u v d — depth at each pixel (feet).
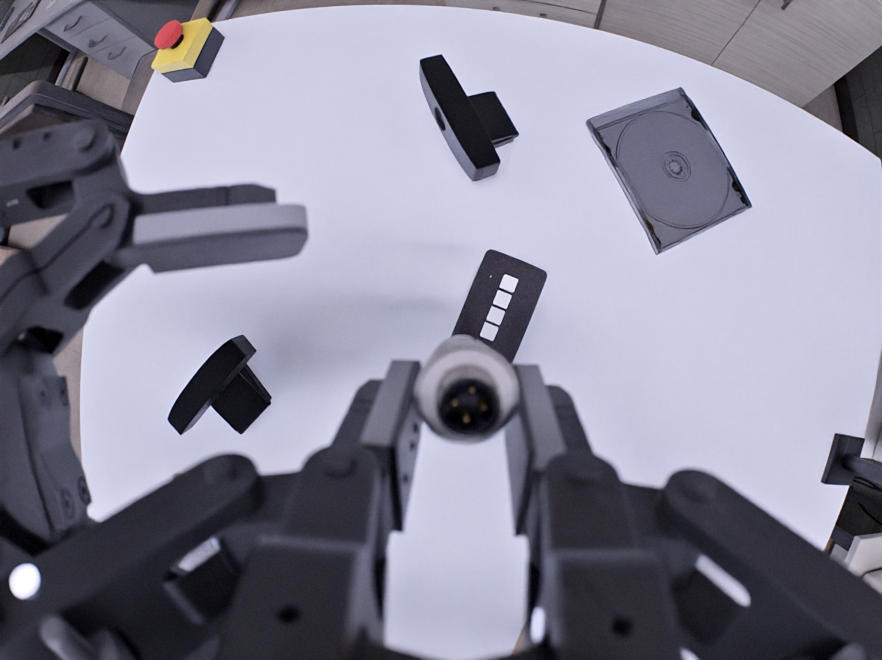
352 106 1.259
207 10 2.053
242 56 1.313
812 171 1.085
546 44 1.191
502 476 1.210
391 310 1.244
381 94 1.249
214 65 1.328
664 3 2.677
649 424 1.164
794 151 1.094
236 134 1.307
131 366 1.360
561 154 1.191
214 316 1.310
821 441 1.085
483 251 1.216
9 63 3.405
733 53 2.934
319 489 0.182
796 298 1.104
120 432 1.374
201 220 0.230
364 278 1.252
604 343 1.180
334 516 0.167
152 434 1.350
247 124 1.303
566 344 1.191
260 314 1.290
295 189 1.278
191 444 1.326
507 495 1.208
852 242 1.065
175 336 1.331
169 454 1.340
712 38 2.868
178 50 1.160
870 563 1.465
